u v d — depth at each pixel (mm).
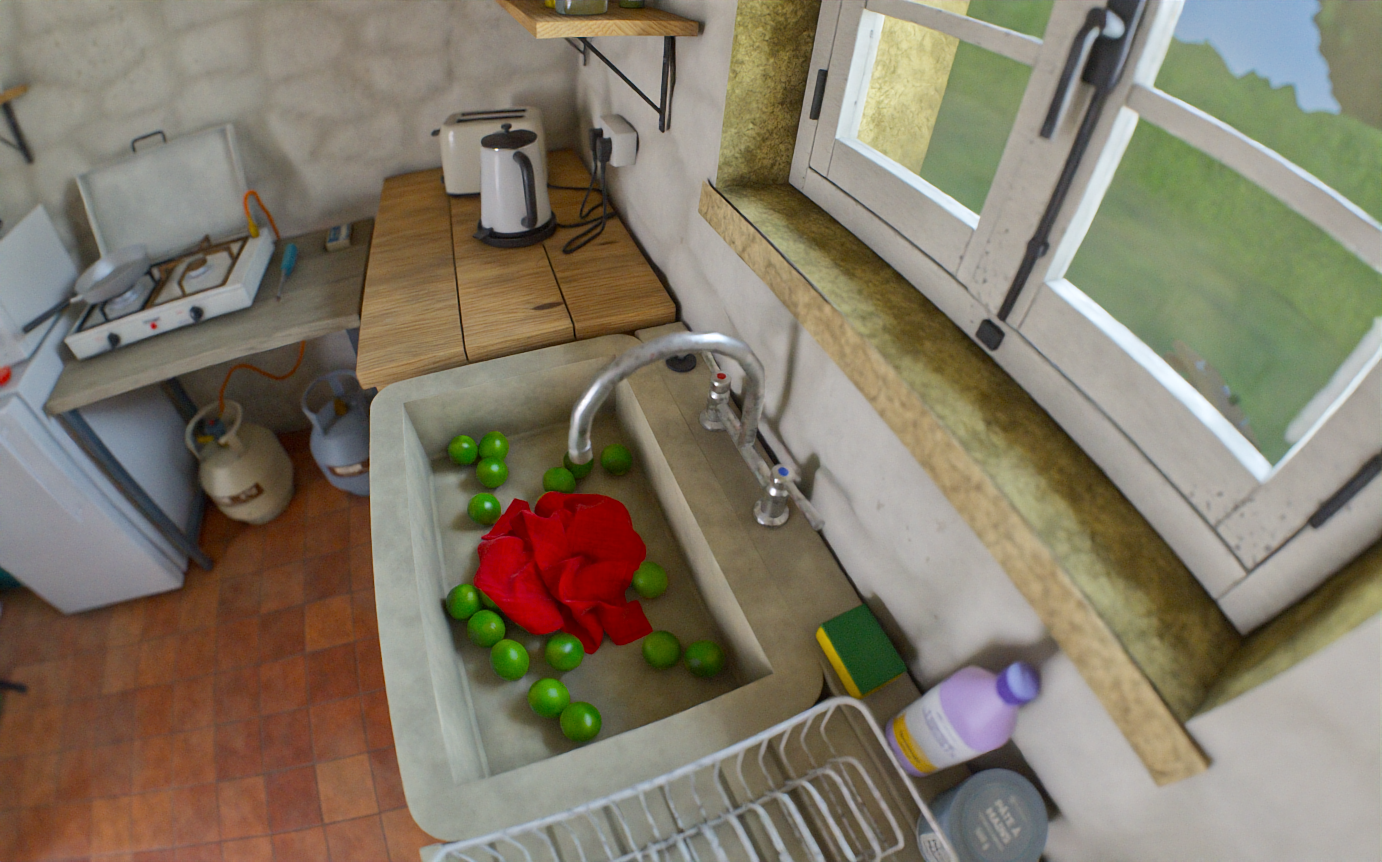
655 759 485
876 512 592
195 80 878
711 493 733
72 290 857
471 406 844
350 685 1160
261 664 1127
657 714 636
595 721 579
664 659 649
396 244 1064
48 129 686
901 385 493
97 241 870
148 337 900
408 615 549
